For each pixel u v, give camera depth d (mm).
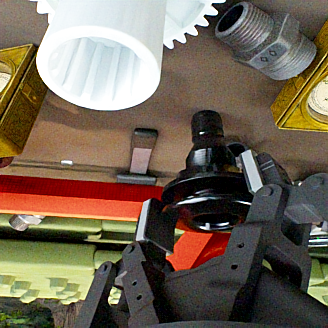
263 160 153
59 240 397
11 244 337
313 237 259
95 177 308
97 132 241
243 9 134
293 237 125
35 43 170
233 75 187
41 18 157
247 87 195
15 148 141
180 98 206
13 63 159
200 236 257
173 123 229
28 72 158
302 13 151
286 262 118
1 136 133
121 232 406
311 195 111
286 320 85
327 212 101
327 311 83
